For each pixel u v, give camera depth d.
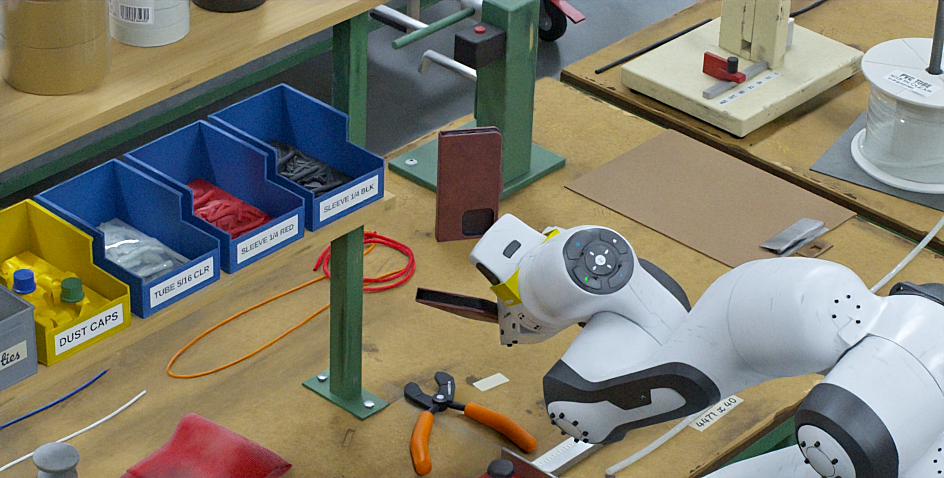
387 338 2.919
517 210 3.184
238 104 2.598
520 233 2.527
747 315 2.185
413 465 2.706
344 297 2.723
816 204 3.221
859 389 2.081
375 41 5.492
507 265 2.512
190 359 2.864
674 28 3.656
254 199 2.546
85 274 2.382
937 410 2.094
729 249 3.116
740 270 2.237
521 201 3.204
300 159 2.624
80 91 2.241
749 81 3.433
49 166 4.653
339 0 2.422
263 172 2.518
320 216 2.522
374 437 2.747
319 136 2.624
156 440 2.725
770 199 3.228
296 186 2.514
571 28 5.586
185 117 5.159
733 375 2.247
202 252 2.440
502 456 2.659
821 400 2.087
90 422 2.748
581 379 2.392
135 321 2.370
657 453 2.742
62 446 2.498
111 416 2.757
